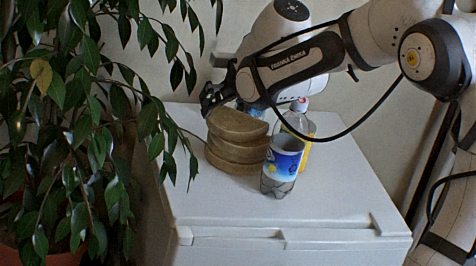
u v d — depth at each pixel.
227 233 1.784
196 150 1.975
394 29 1.419
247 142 1.890
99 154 1.644
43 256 1.591
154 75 2.115
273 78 1.583
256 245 1.768
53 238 1.953
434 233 1.349
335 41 1.485
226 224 1.800
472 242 1.325
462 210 1.337
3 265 1.907
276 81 1.581
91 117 1.620
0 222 1.827
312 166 2.019
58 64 1.591
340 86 2.255
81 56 1.630
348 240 1.825
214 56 1.858
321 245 1.807
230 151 1.890
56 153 1.665
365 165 2.070
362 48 1.475
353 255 1.847
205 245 1.744
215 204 1.823
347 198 1.941
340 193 1.952
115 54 2.062
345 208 1.908
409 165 2.450
